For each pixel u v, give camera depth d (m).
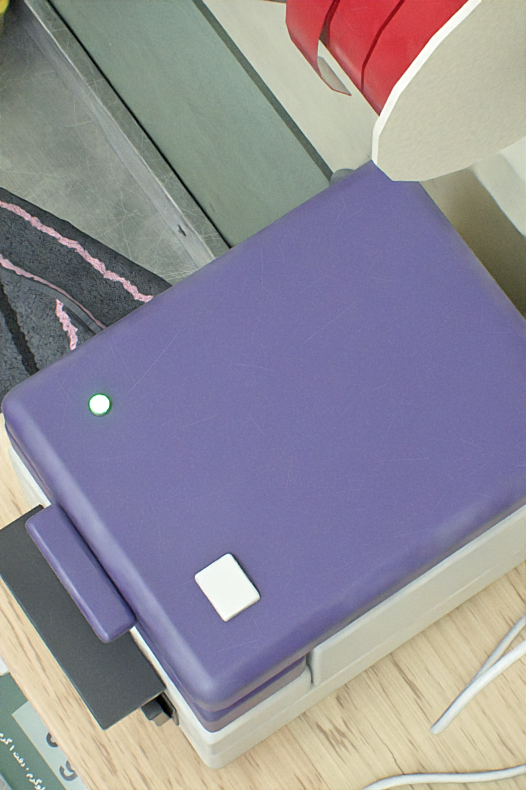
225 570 0.723
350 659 0.794
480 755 0.835
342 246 0.762
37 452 0.741
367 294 0.757
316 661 0.762
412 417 0.743
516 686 0.843
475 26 0.461
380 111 0.494
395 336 0.752
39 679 0.845
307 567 0.727
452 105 0.493
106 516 0.732
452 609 0.842
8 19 1.379
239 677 0.717
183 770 0.834
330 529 0.731
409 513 0.732
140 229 1.334
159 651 0.747
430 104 0.483
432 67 0.466
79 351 0.751
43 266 1.302
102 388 0.746
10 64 1.369
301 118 0.997
